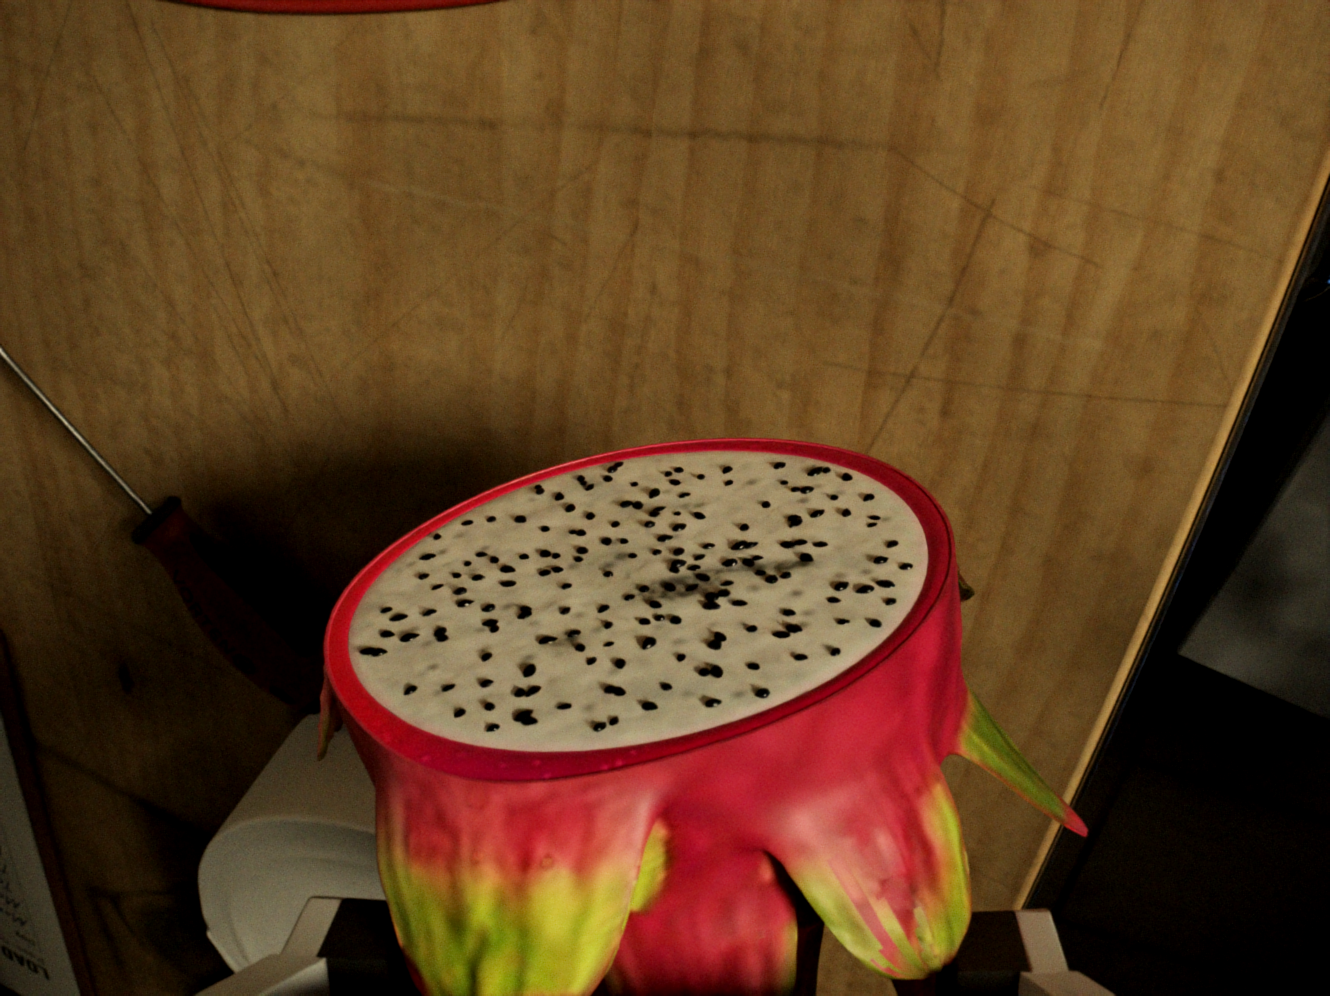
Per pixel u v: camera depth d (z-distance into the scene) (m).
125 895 0.601
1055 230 0.285
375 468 0.392
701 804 0.177
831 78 0.283
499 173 0.323
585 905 0.172
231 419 0.401
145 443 0.421
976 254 0.294
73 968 0.665
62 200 0.376
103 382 0.412
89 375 0.412
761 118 0.294
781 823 0.179
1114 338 0.294
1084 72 0.264
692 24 0.287
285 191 0.348
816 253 0.307
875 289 0.308
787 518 0.220
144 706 0.504
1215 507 0.616
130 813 0.555
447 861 0.176
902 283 0.304
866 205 0.297
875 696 0.182
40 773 0.565
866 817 0.182
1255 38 0.249
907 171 0.289
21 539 0.474
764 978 0.188
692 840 0.179
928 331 0.309
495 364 0.356
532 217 0.327
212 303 0.378
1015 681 0.356
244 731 0.490
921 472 0.330
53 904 0.629
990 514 0.330
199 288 0.376
